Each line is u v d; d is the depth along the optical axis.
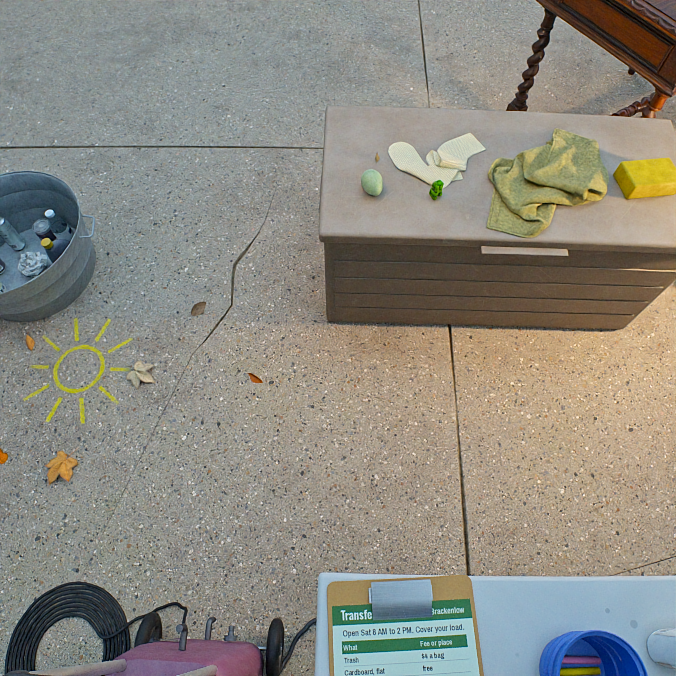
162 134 2.285
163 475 1.586
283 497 1.557
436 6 2.759
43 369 1.752
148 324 1.833
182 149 2.240
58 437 1.640
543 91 2.427
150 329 1.824
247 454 1.618
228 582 1.446
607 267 1.460
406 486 1.572
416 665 0.727
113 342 1.800
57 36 2.652
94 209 2.083
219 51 2.568
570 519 1.523
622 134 1.520
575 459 1.608
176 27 2.671
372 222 1.356
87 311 1.859
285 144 2.251
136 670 0.946
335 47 2.579
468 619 0.755
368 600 0.768
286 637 1.381
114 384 1.726
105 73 2.495
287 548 1.489
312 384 1.727
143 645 1.092
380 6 2.756
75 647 1.363
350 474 1.589
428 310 1.712
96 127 2.312
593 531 1.506
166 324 1.833
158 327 1.828
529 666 0.729
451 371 1.750
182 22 2.693
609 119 1.551
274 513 1.535
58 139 2.278
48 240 1.717
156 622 1.325
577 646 0.736
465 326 1.829
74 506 1.540
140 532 1.507
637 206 1.387
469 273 1.507
